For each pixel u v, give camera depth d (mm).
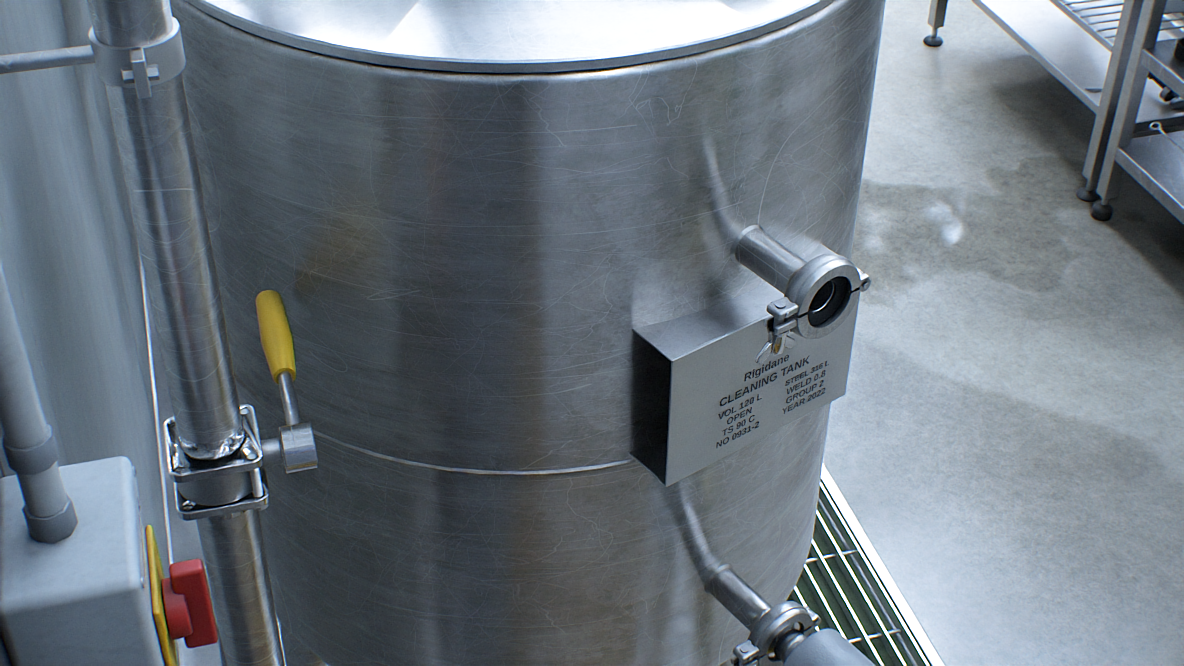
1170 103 3100
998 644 2180
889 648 2190
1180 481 2452
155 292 897
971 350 2716
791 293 1064
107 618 758
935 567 2298
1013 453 2501
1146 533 2358
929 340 2738
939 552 2323
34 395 724
